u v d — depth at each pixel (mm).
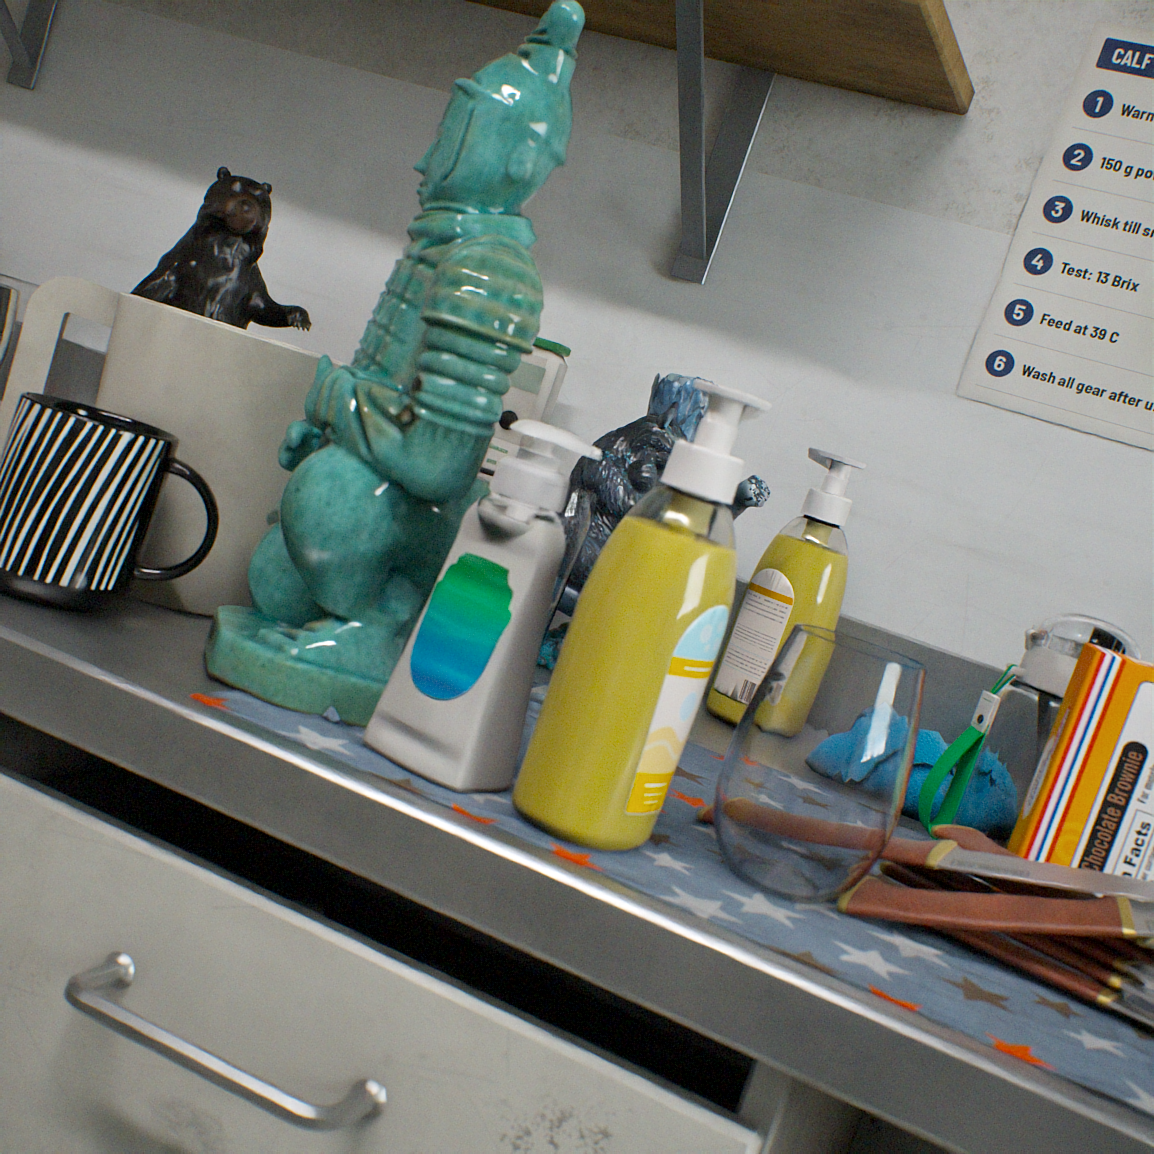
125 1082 743
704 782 909
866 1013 605
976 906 708
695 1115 648
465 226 772
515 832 680
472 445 744
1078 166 1178
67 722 736
